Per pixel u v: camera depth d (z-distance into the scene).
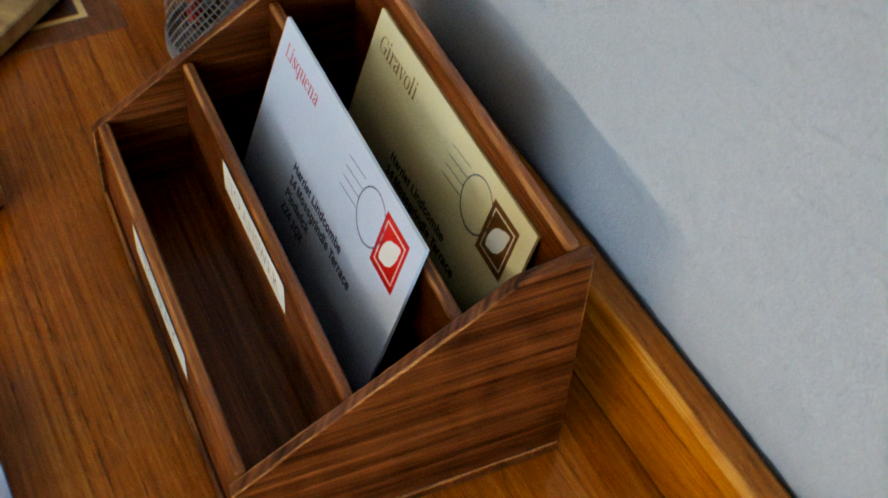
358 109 0.645
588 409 0.606
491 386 0.529
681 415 0.535
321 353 0.520
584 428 0.598
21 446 0.576
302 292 0.542
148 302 0.628
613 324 0.567
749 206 0.481
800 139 0.441
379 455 0.529
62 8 0.800
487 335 0.503
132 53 0.773
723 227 0.501
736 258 0.499
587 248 0.498
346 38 0.676
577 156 0.593
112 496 0.561
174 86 0.650
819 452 0.486
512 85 0.632
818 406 0.478
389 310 0.538
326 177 0.583
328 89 0.578
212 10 0.723
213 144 0.617
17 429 0.582
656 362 0.550
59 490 0.561
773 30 0.436
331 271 0.582
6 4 0.774
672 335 0.563
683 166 0.514
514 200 0.532
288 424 0.582
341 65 0.687
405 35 0.603
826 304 0.455
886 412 0.441
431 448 0.542
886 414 0.442
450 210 0.574
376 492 0.548
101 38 0.781
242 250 0.620
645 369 0.552
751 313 0.501
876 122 0.403
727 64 0.466
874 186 0.413
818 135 0.431
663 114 0.516
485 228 0.551
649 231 0.554
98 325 0.627
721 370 0.534
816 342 0.467
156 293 0.589
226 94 0.668
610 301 0.573
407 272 0.524
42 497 0.558
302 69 0.600
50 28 0.786
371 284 0.550
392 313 0.536
